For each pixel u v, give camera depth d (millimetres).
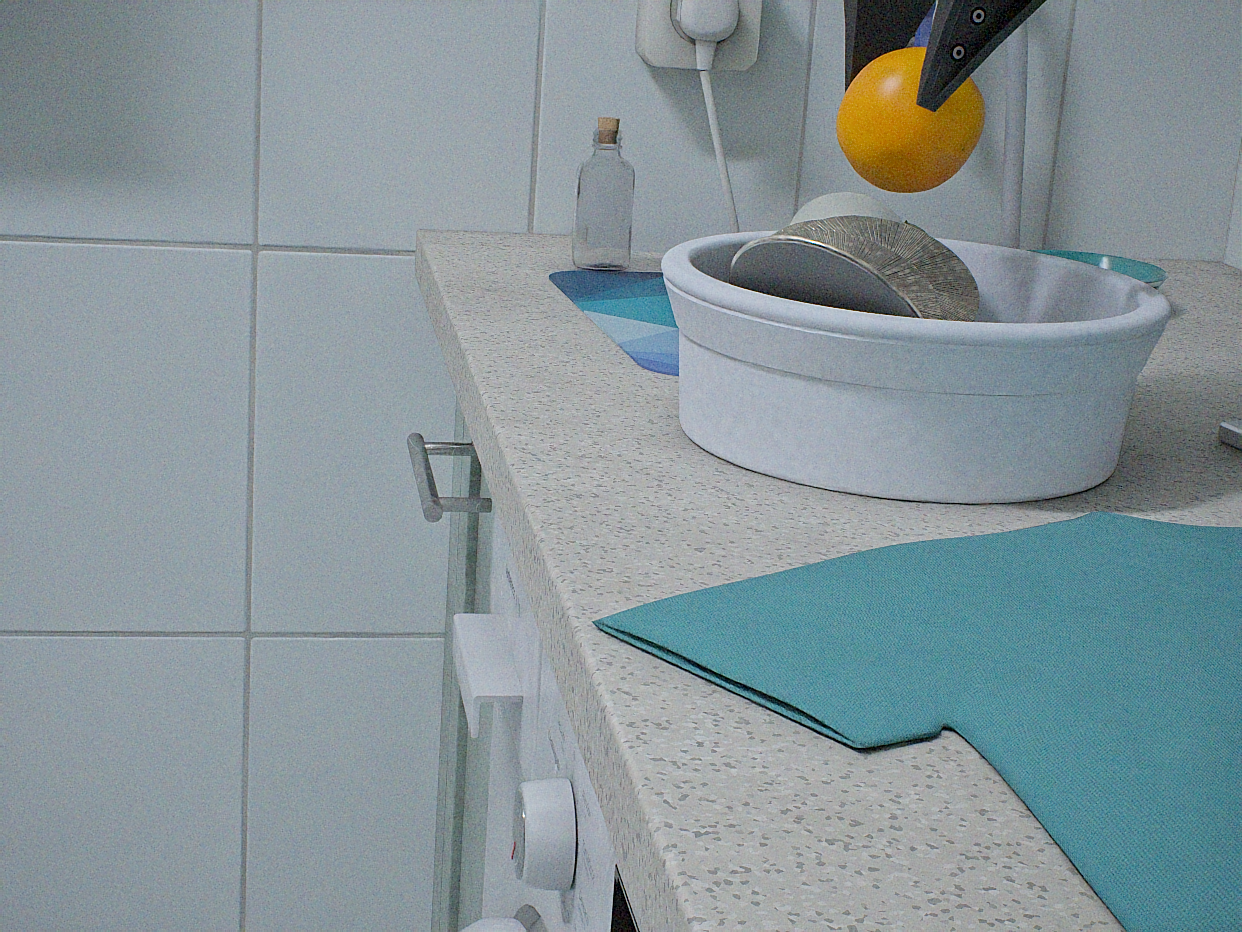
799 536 822
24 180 1420
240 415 1493
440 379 1511
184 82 1419
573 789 870
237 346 1478
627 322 1196
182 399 1483
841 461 880
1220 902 529
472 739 1427
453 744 1481
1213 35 1535
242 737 1566
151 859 1582
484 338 1135
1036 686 669
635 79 1471
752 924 508
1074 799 586
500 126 1465
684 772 594
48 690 1529
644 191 1496
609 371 1079
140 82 1414
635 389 1044
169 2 1402
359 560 1541
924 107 902
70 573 1506
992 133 1528
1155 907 525
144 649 1532
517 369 1069
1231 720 650
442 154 1464
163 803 1570
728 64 1441
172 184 1438
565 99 1467
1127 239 1570
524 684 1035
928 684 663
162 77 1416
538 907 1011
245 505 1513
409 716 1584
